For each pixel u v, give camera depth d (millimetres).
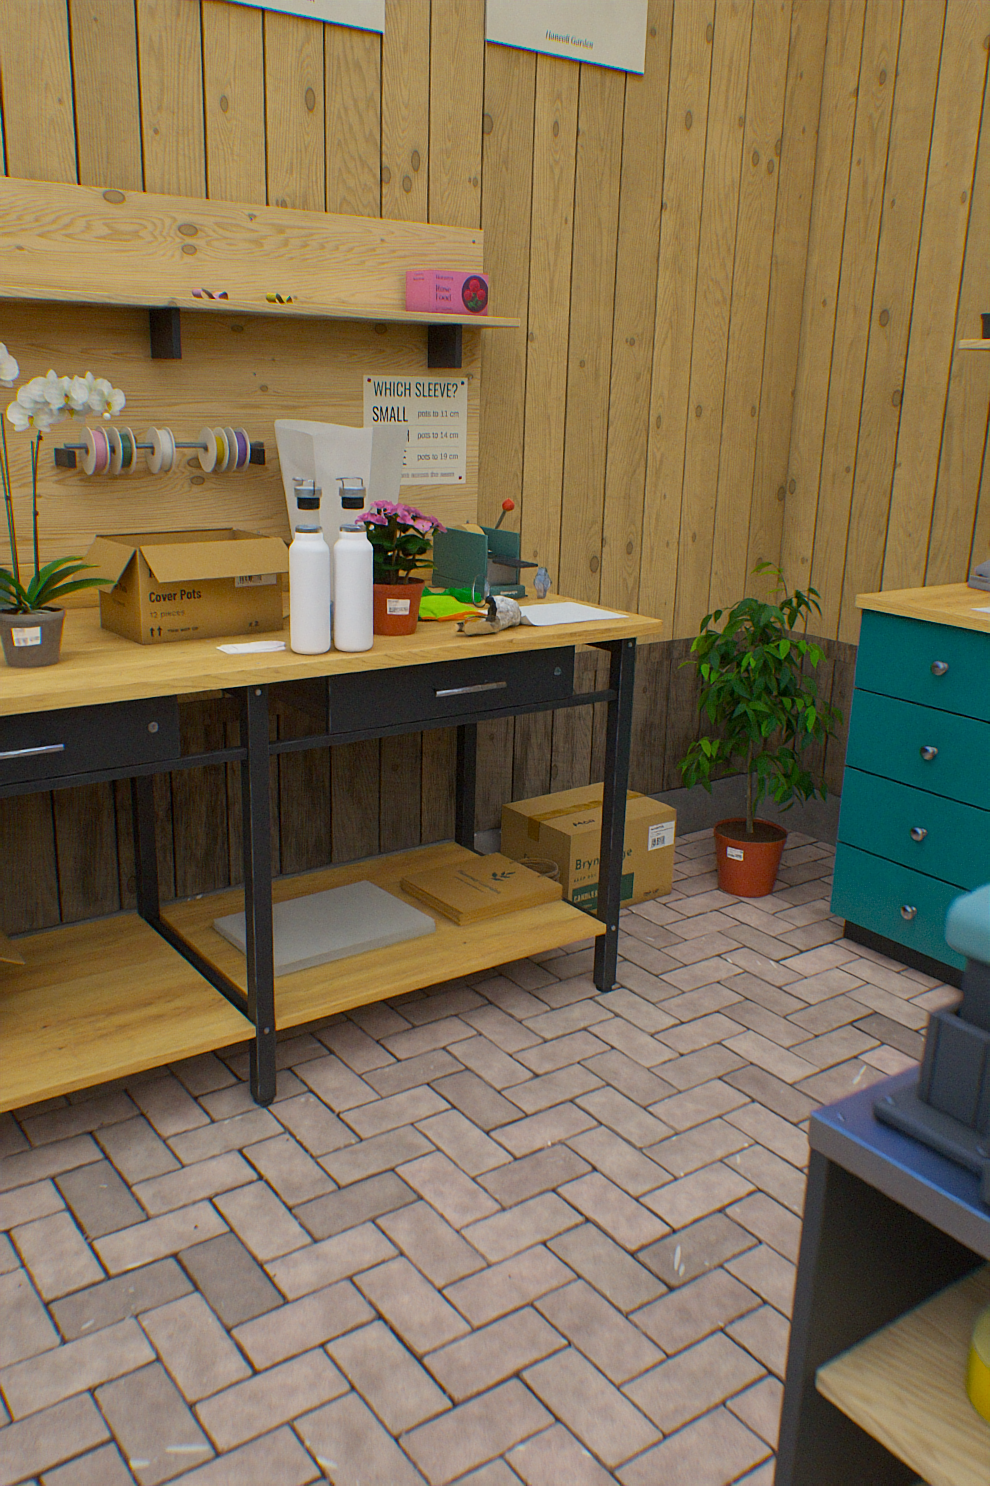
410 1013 2872
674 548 3737
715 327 3624
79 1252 2066
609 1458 1700
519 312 3222
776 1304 1994
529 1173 2306
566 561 3509
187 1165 2304
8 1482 1637
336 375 2946
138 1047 2347
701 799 4073
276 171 2766
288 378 2878
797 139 3635
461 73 2970
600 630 2656
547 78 3108
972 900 927
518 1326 1934
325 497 2672
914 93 3409
